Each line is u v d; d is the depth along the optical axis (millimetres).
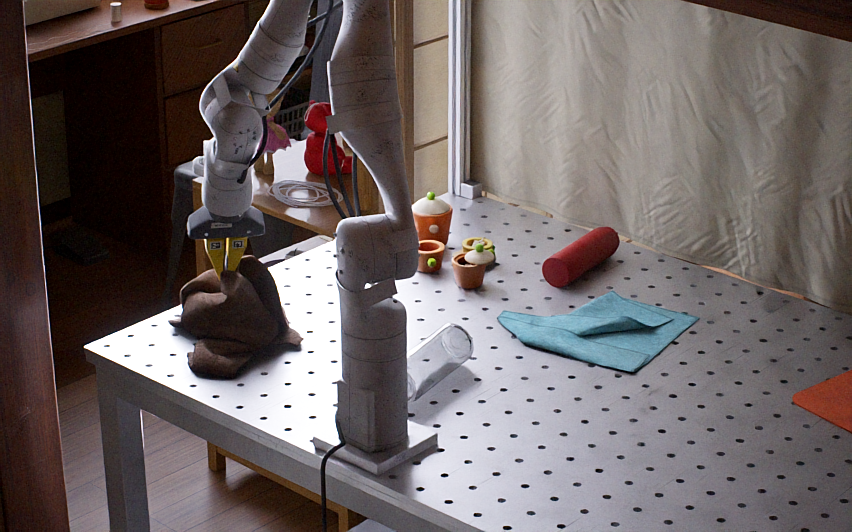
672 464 2677
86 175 5551
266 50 2635
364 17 2588
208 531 4088
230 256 2929
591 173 3416
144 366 2957
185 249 5480
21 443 3102
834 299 3139
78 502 4193
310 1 2583
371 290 2584
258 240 4716
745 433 2757
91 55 5358
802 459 2686
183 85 5255
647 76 3273
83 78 5418
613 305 3148
